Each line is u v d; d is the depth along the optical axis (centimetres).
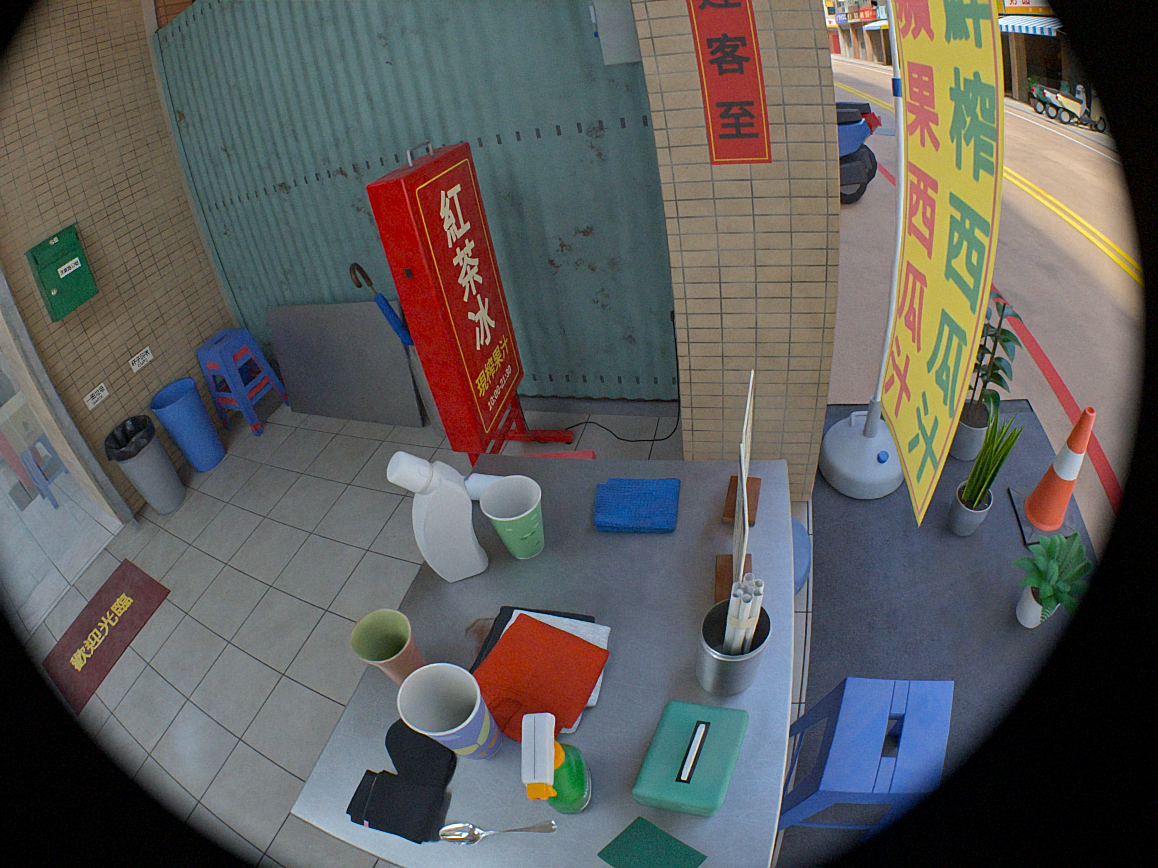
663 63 111.2
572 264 202.5
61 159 169.7
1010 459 140.6
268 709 120.1
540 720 38.3
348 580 168.4
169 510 210.7
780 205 118.9
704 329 142.8
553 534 85.9
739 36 101.7
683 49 107.8
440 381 160.2
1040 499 111.0
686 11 102.8
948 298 94.2
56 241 165.6
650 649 63.1
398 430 245.5
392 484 212.2
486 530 89.3
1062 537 85.7
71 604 153.2
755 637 56.5
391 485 211.7
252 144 223.5
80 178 182.6
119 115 198.6
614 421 222.7
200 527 200.3
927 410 107.7
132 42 194.7
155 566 178.3
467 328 163.2
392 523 191.9
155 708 113.7
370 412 252.3
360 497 207.6
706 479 89.5
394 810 44.1
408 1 167.7
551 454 146.1
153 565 178.9
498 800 46.1
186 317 255.0
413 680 50.1
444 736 44.0
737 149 115.8
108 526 204.0
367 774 49.7
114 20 179.0
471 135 188.5
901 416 127.8
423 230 139.5
